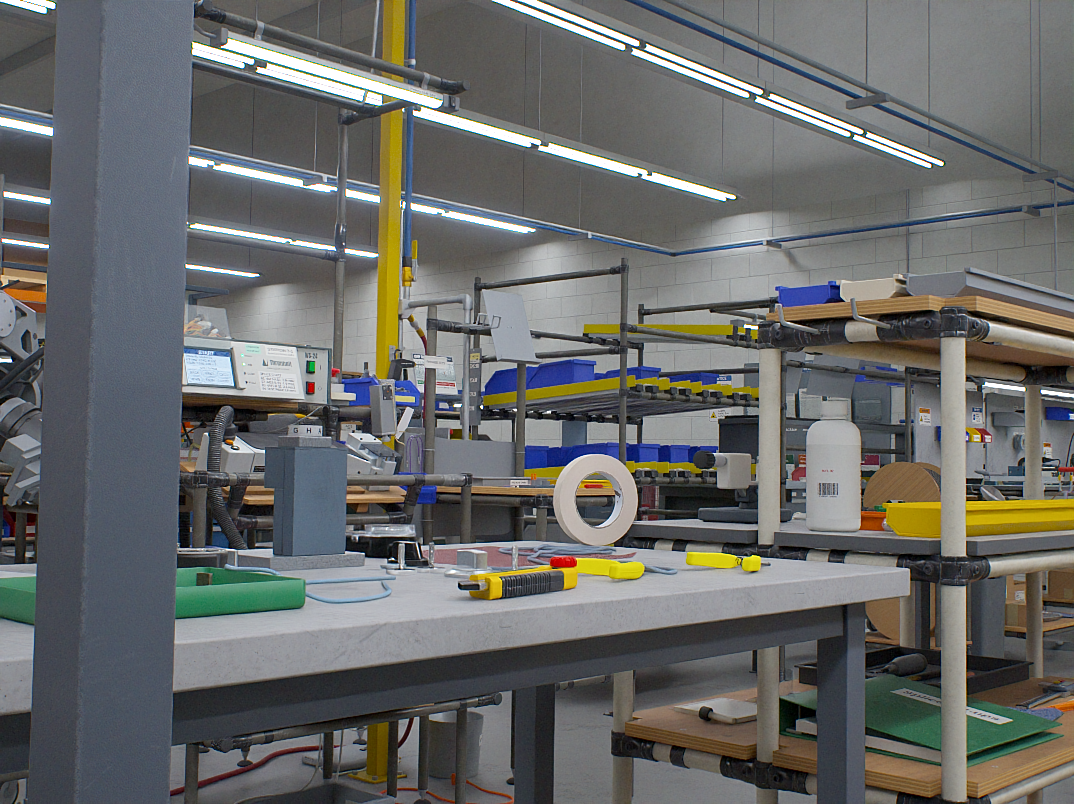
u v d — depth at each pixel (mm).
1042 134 9450
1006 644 7117
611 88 12437
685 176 10459
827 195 10696
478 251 13641
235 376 3051
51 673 487
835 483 1637
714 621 1173
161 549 497
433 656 922
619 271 5008
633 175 10137
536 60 13175
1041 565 1640
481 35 13779
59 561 487
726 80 7620
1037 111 9485
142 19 497
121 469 486
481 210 9656
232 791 3690
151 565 494
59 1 511
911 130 10190
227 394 3021
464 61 13949
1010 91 9637
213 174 17399
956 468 1481
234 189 17016
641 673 5917
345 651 865
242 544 2794
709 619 1165
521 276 13057
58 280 499
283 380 3153
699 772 4009
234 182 17025
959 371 1488
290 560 1284
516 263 13117
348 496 3100
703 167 11611
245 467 2915
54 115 509
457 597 1050
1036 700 1978
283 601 937
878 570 1405
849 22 10632
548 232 12933
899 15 10314
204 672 786
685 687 5558
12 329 1211
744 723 1797
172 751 4184
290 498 1292
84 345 481
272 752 4192
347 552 1357
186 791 2720
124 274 489
